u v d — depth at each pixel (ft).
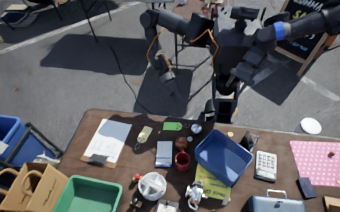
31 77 9.036
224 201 3.569
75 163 4.064
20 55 9.957
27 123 5.259
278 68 8.900
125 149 4.211
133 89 8.431
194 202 3.344
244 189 3.677
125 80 8.747
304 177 3.726
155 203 3.587
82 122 4.633
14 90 8.598
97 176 3.898
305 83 8.344
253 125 7.258
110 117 4.690
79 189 3.750
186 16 7.089
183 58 9.460
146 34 3.882
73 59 9.667
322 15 2.503
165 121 4.582
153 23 3.714
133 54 9.739
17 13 12.039
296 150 4.079
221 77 4.147
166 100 8.040
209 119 6.350
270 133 4.324
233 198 3.594
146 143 4.277
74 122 7.565
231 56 3.460
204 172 3.881
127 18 11.624
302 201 3.269
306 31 2.629
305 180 3.694
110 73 9.028
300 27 2.635
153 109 7.803
